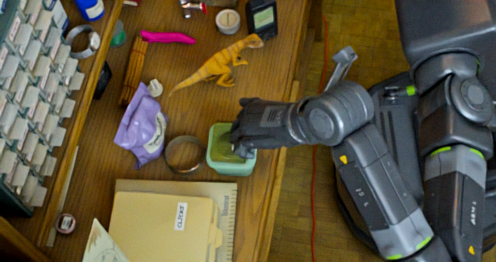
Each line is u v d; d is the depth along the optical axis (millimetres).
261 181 1349
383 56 2242
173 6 1548
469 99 1071
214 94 1441
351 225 1896
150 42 1501
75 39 1303
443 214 992
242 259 1284
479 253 976
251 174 1357
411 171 1794
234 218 1319
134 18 1542
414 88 1828
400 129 1848
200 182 1343
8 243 1039
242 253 1290
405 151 1819
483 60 1138
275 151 1375
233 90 1442
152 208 1247
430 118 1101
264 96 1431
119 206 1254
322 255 1972
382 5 2329
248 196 1338
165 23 1530
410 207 912
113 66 1491
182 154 1387
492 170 1623
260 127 1017
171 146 1389
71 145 1210
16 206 1105
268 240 1612
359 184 909
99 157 1398
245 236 1303
